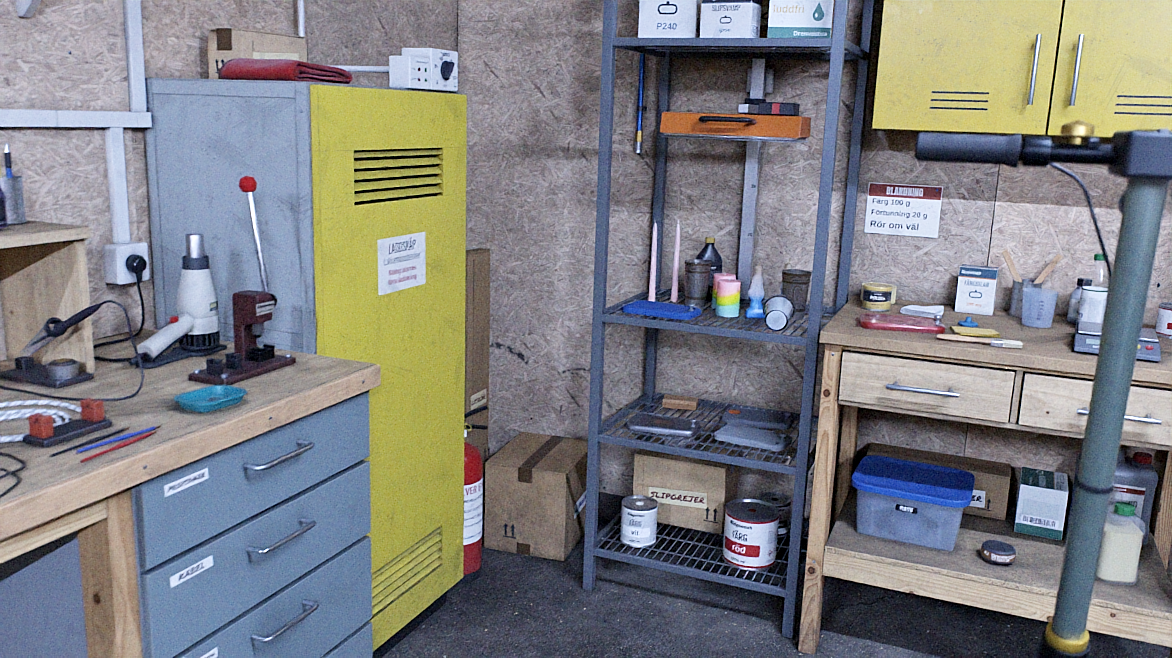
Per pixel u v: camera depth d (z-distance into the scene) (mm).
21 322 1871
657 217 3141
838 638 2710
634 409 3083
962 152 1082
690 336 3207
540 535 3126
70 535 1544
